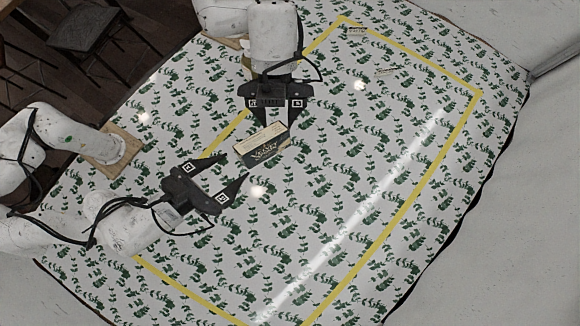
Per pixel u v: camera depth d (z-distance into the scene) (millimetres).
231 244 860
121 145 897
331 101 955
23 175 575
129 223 453
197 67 984
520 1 744
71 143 659
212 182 899
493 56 1004
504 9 820
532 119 848
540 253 488
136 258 847
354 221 874
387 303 817
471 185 895
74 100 1875
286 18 397
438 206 881
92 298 814
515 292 463
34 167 597
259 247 858
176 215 484
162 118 944
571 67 744
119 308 810
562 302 344
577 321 287
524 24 812
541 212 558
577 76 697
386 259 848
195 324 803
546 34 782
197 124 939
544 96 841
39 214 466
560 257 429
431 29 1026
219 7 415
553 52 830
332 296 824
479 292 556
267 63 451
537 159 701
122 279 832
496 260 597
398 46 1004
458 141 927
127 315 805
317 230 868
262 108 551
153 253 852
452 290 649
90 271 835
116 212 463
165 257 849
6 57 1984
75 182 898
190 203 504
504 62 999
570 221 456
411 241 859
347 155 917
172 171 531
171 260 848
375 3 1050
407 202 885
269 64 451
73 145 675
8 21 2086
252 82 514
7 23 2080
